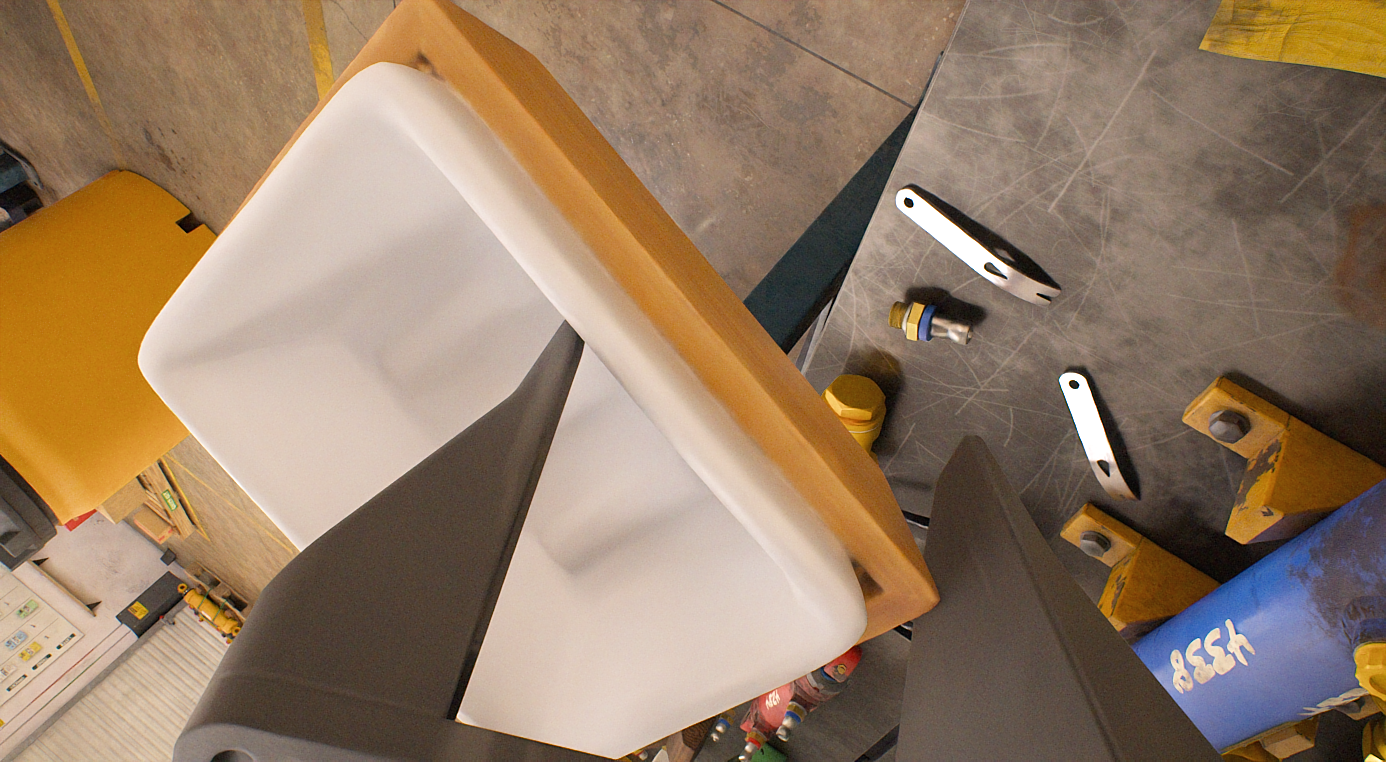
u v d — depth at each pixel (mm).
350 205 152
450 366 182
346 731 80
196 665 8931
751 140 1785
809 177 1764
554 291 136
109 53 3047
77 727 8489
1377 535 401
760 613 160
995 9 435
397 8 138
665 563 186
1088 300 507
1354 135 387
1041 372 557
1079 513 602
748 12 1607
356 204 152
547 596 195
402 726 82
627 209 150
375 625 90
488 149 136
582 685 186
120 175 3566
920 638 160
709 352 147
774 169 1799
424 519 103
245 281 158
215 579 8683
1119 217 467
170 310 162
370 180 148
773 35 1608
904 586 154
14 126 3974
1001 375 576
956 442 636
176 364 171
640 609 186
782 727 1030
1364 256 415
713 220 1982
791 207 1837
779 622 156
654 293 145
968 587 150
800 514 147
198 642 9039
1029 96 453
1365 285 422
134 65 3004
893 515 166
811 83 1628
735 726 1373
